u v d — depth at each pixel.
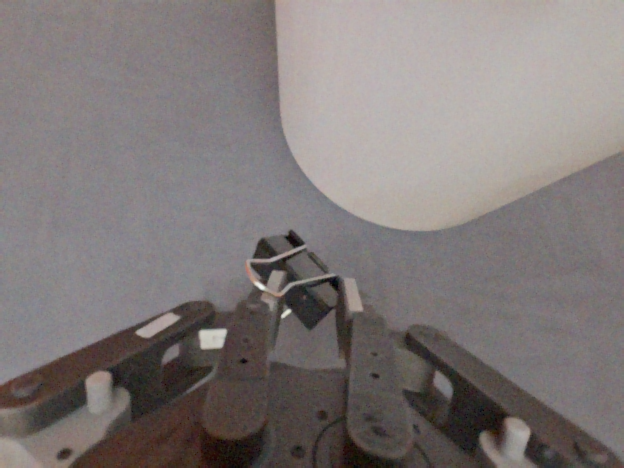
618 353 0.293
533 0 0.092
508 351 0.284
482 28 0.104
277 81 0.333
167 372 0.106
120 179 0.291
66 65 0.315
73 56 0.318
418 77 0.133
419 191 0.215
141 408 0.089
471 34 0.108
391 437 0.056
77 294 0.263
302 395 0.076
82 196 0.283
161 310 0.265
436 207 0.235
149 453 0.058
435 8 0.107
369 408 0.062
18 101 0.301
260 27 0.349
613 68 0.103
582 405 0.278
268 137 0.316
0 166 0.283
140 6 0.341
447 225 0.288
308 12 0.154
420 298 0.289
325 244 0.293
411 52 0.125
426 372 0.106
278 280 0.143
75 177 0.287
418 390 0.107
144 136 0.303
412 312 0.285
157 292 0.269
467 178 0.186
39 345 0.250
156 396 0.093
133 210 0.285
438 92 0.134
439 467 0.061
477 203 0.225
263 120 0.320
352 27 0.135
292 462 0.059
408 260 0.297
